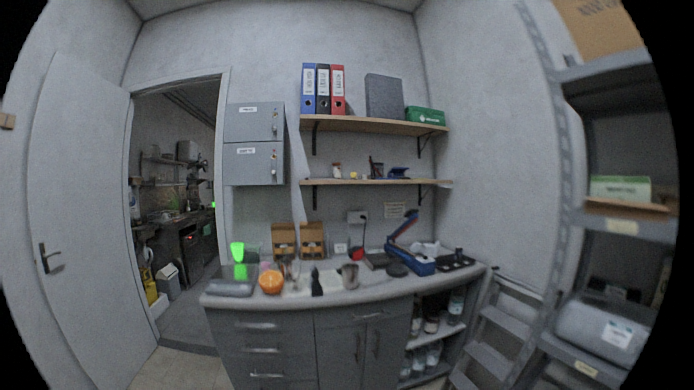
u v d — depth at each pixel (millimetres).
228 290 689
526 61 548
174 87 1088
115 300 753
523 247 683
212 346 1265
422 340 891
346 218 1292
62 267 369
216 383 887
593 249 326
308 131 1227
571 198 258
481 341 816
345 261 1130
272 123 980
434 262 868
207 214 3061
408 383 892
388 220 1344
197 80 1103
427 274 865
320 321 752
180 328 1375
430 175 1390
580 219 233
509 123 741
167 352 1015
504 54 658
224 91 1104
